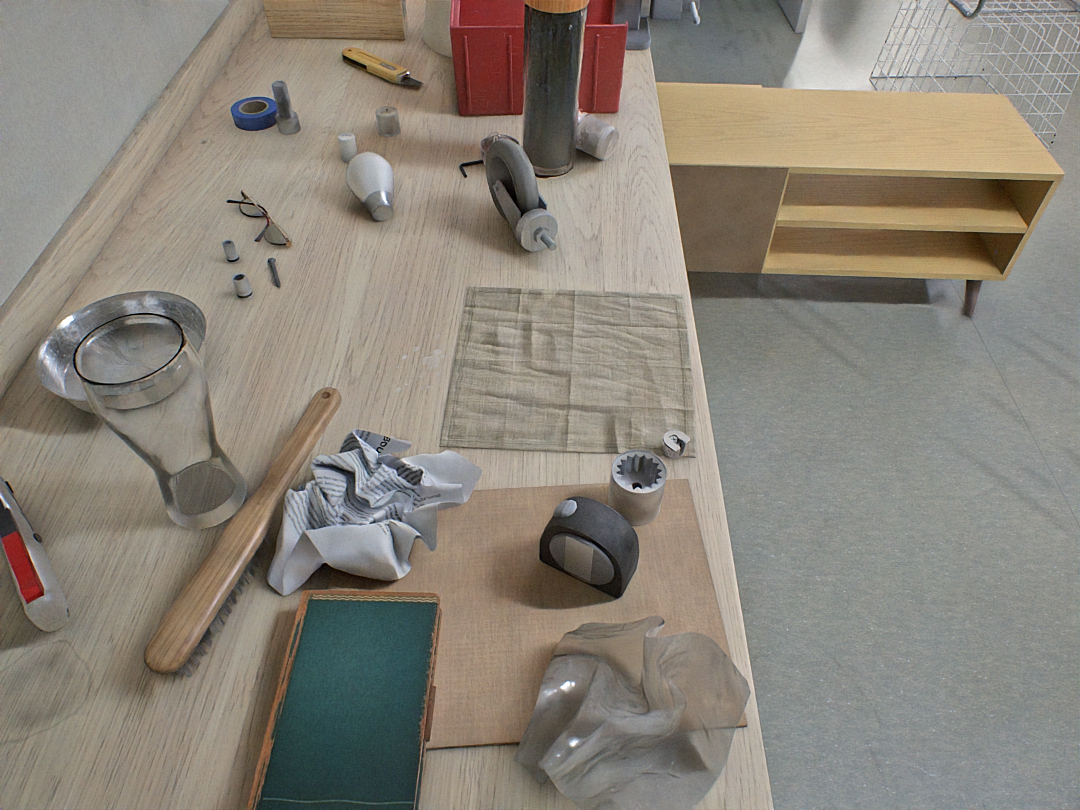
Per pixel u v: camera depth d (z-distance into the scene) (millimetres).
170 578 613
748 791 512
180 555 627
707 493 673
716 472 689
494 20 1158
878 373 2045
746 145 1920
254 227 929
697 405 742
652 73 1213
